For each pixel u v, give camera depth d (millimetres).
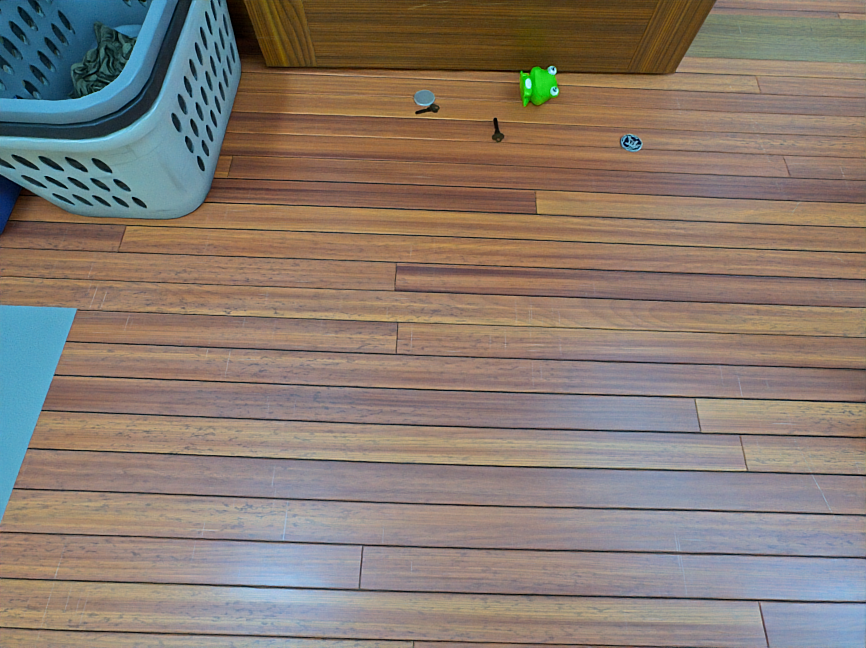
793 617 619
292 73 988
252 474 673
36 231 821
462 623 607
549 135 936
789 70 1028
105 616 600
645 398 731
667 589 628
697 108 977
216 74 843
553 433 707
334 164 894
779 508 672
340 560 632
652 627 610
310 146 910
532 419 714
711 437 710
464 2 854
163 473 670
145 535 638
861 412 731
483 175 893
